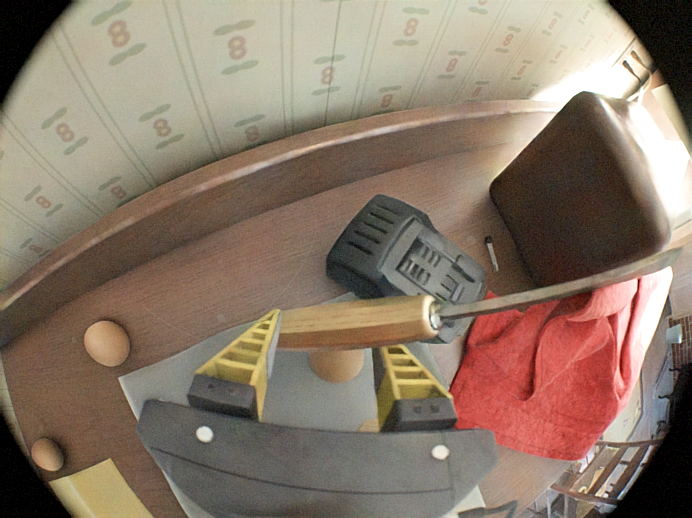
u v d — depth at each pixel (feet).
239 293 0.829
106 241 0.589
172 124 0.555
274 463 0.251
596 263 0.588
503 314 0.864
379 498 0.224
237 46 0.448
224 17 0.366
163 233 0.715
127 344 0.677
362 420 0.755
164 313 0.780
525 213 0.821
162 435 0.245
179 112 0.535
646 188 0.364
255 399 0.358
